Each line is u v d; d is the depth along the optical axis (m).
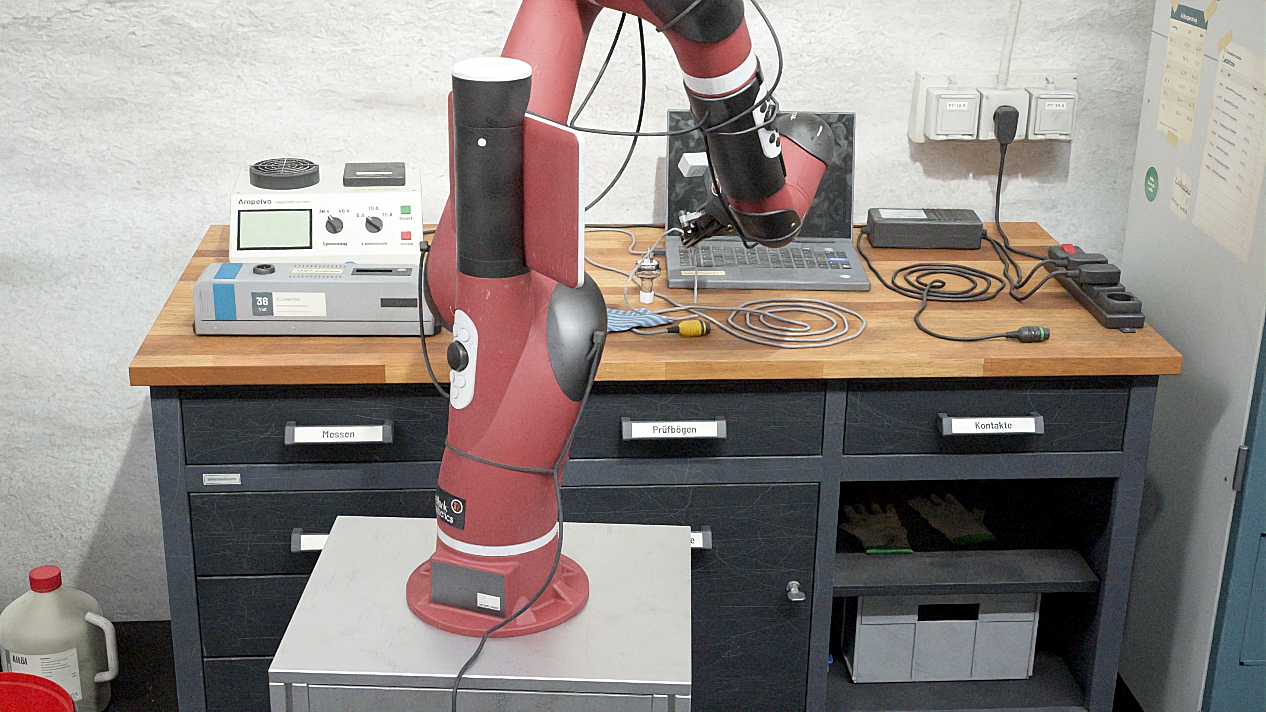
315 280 2.367
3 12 2.770
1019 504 2.862
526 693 1.736
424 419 2.368
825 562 2.502
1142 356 2.393
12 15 2.775
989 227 3.005
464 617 1.821
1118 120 3.048
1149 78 2.807
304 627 1.815
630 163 3.004
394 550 1.988
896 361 2.364
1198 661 2.634
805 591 2.519
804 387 2.397
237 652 2.480
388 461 2.393
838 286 2.640
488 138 1.668
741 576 2.501
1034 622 2.679
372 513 2.415
